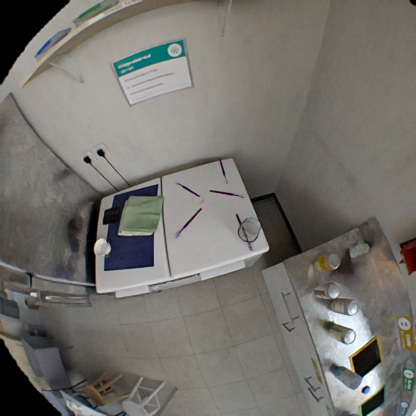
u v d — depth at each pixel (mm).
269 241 1549
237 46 424
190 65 450
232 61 482
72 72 225
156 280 560
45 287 258
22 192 222
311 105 722
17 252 167
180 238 645
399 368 273
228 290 1330
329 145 719
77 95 319
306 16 300
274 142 1019
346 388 307
